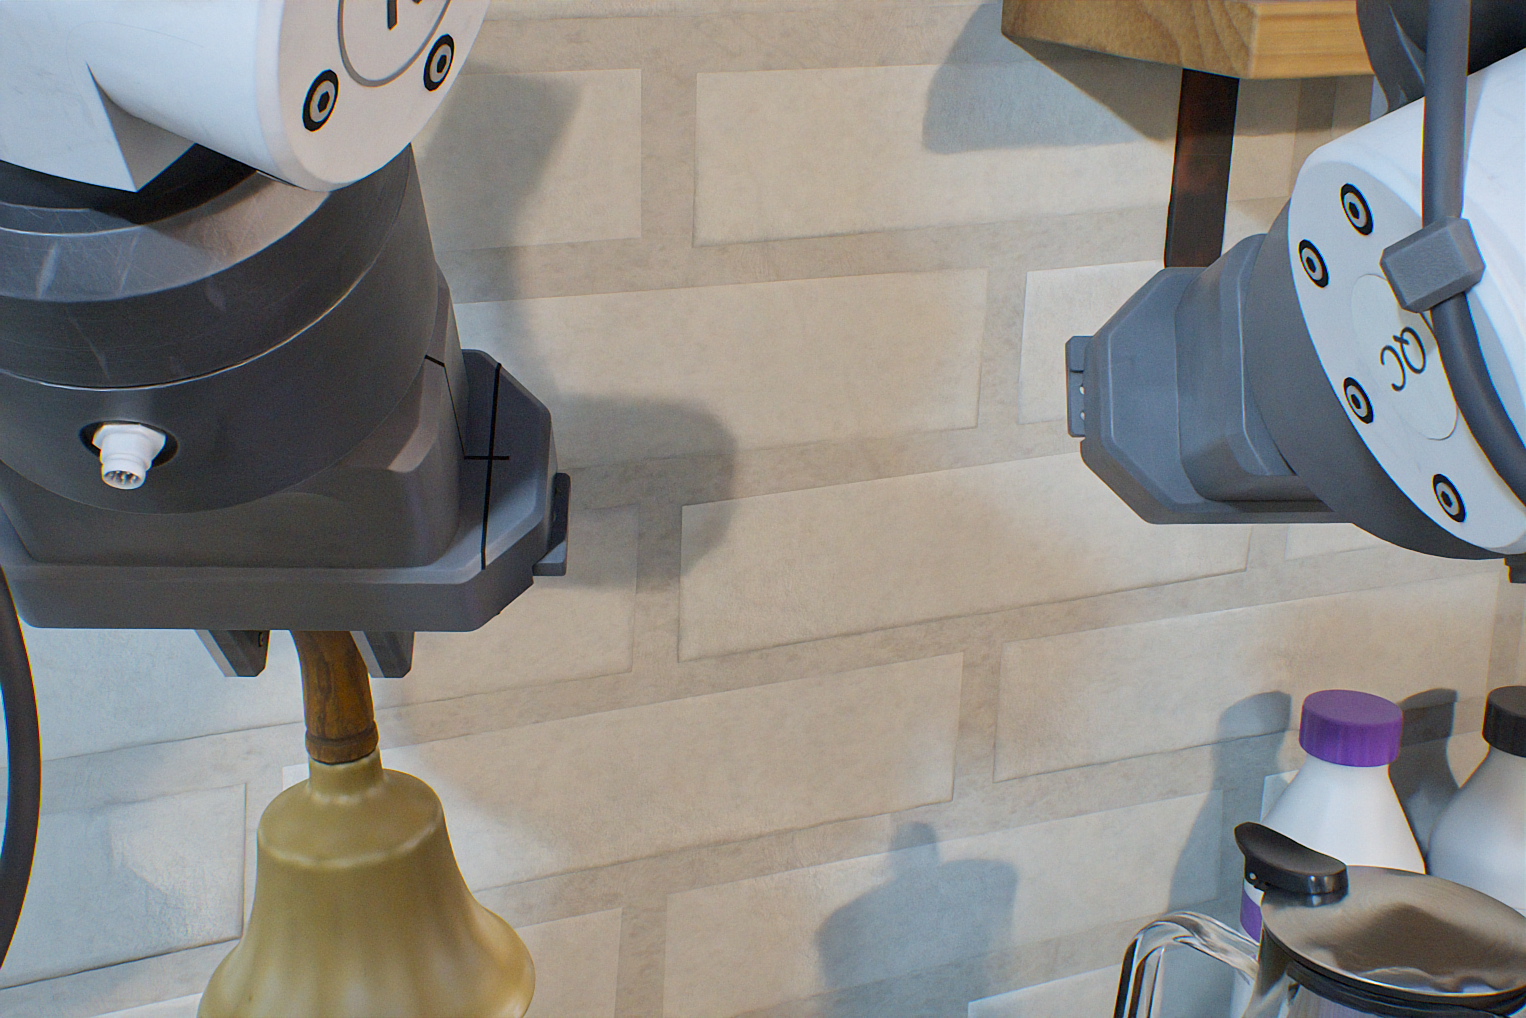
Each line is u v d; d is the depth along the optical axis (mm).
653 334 753
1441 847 943
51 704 691
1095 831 908
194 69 294
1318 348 371
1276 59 683
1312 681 941
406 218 395
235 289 359
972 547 840
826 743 833
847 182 773
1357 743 877
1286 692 936
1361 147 329
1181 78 828
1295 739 948
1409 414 349
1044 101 802
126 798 712
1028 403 834
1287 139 859
